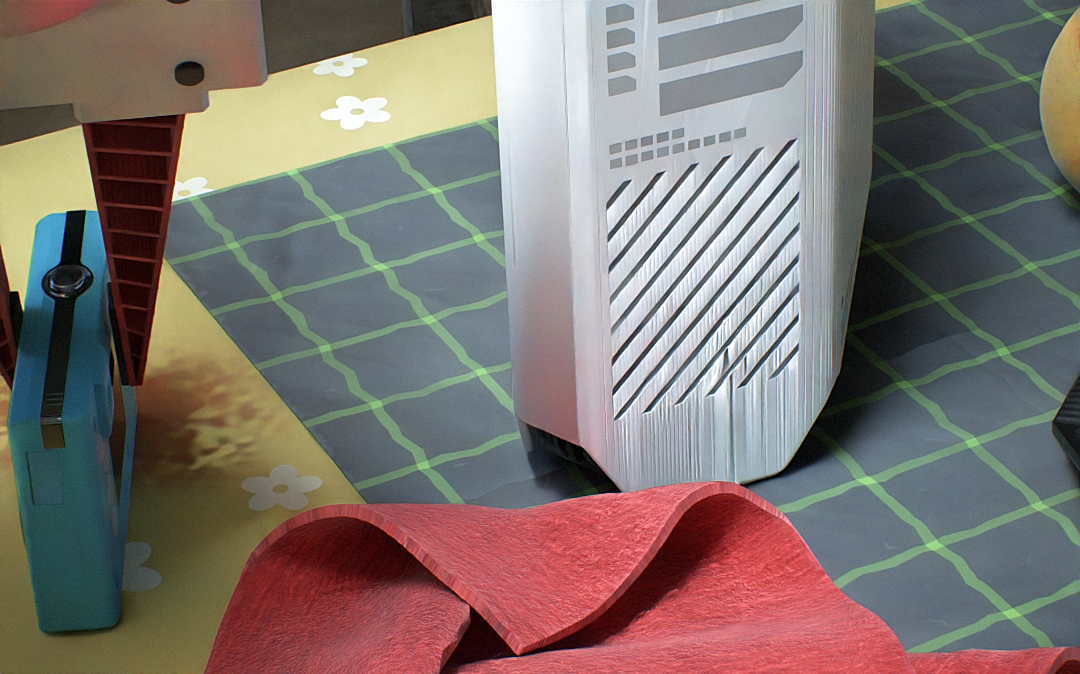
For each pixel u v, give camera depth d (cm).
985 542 72.1
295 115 91.4
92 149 65.8
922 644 69.0
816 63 68.9
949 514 73.1
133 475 75.9
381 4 267.4
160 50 61.8
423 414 77.6
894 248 83.5
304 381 79.0
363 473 75.5
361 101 92.0
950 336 79.5
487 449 76.1
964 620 69.6
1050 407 76.7
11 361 72.4
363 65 94.0
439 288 82.7
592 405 71.2
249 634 69.7
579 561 69.5
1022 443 75.4
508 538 70.0
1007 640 69.0
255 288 83.0
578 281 69.4
